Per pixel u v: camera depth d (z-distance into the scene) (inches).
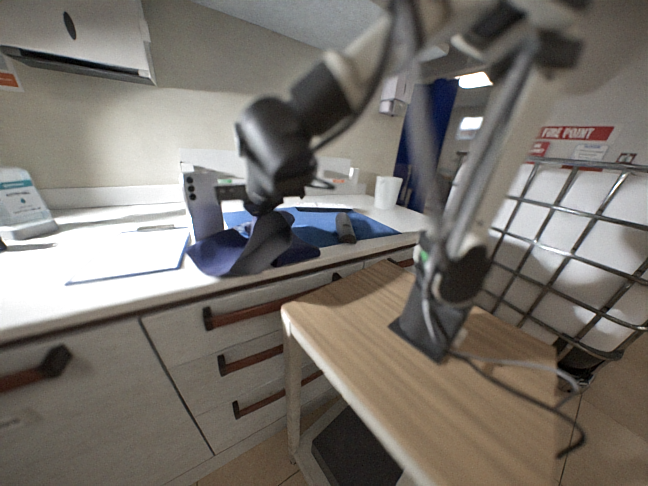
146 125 23.36
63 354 9.98
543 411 8.55
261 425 25.44
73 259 13.41
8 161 18.58
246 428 23.84
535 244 40.77
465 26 6.41
